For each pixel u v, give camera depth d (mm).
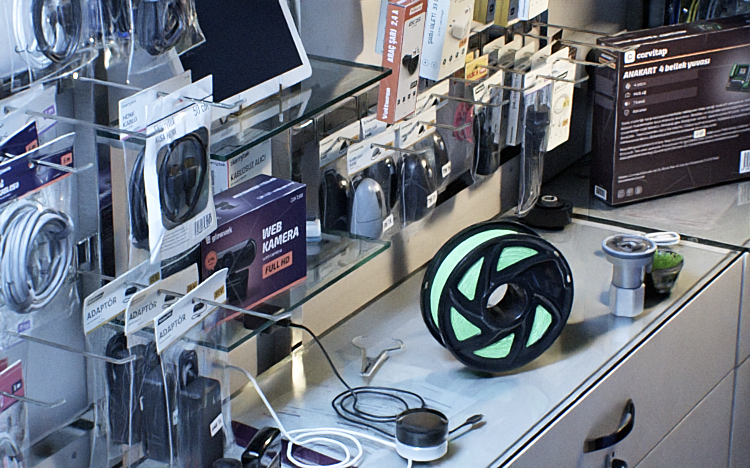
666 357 3164
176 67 2527
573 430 2901
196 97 2414
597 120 3530
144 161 2352
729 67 3567
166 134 2366
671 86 3519
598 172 3555
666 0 3952
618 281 3113
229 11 2623
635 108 3497
